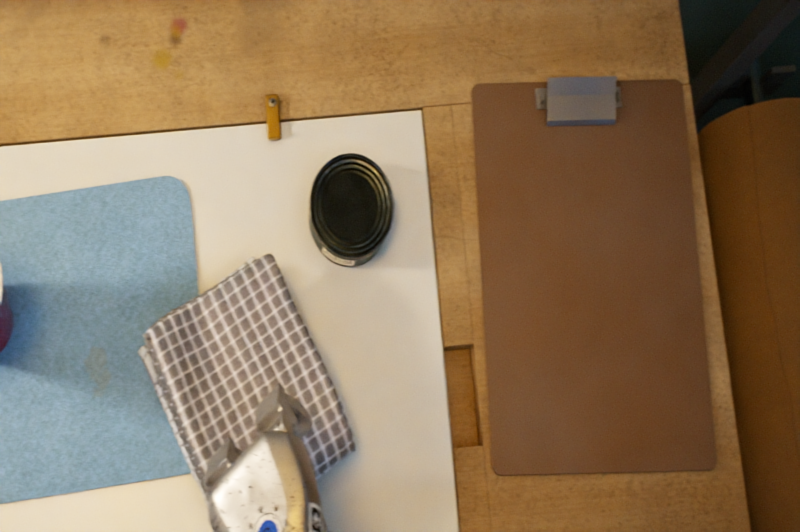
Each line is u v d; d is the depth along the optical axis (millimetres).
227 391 912
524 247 1003
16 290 995
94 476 965
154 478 965
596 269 999
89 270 999
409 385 983
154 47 1040
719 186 1352
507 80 1035
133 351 985
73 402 977
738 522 961
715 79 1349
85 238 1004
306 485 733
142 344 986
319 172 985
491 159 1018
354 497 965
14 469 966
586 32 1044
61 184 1016
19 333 988
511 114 1026
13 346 986
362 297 997
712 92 1377
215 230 1009
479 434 986
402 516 962
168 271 999
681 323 990
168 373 904
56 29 1044
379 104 1031
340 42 1042
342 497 965
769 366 1280
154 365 929
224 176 1018
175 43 1041
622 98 1029
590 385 980
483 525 960
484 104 1028
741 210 1321
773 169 1304
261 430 784
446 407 979
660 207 1010
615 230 1006
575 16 1047
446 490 966
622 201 1011
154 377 950
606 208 1010
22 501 963
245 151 1022
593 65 1038
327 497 965
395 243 1007
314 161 1021
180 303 993
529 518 962
